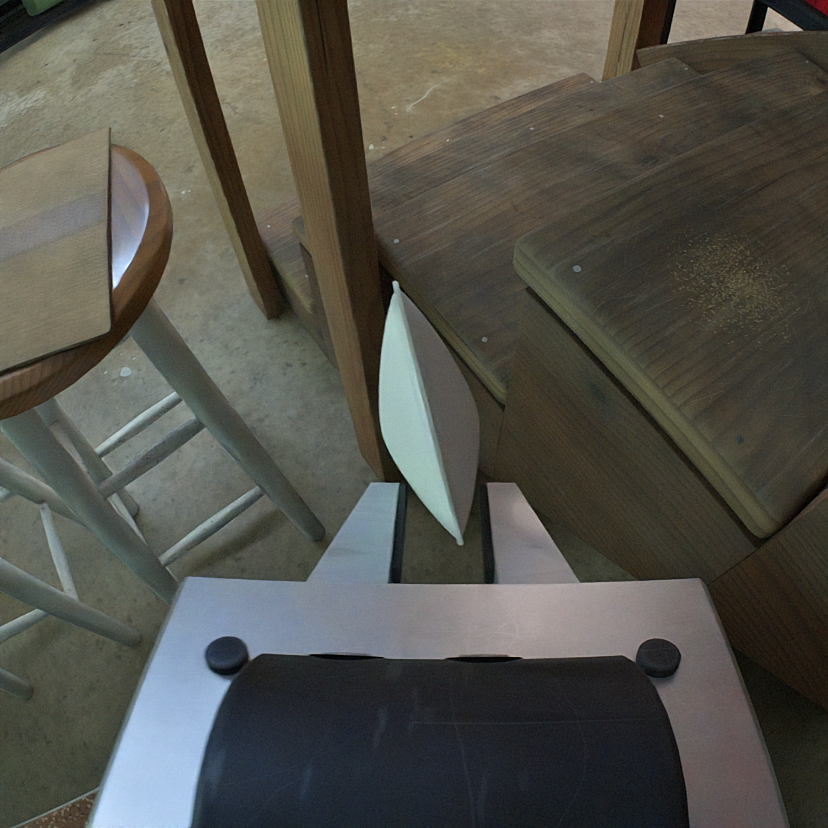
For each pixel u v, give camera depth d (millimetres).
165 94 1823
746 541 401
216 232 1529
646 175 495
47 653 1088
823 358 412
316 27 436
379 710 57
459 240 720
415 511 1197
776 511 367
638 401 439
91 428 1301
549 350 511
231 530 1192
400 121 1686
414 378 141
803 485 372
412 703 58
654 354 418
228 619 94
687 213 474
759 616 427
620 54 1360
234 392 1324
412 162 1058
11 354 486
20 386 481
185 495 1227
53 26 2208
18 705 1039
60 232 548
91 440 1288
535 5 1980
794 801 907
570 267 452
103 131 610
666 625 90
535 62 1806
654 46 1261
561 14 1949
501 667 65
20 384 481
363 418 1029
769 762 68
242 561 1165
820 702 396
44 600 844
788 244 460
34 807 945
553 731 54
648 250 458
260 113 1736
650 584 97
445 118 1686
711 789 65
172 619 93
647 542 532
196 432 781
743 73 878
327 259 713
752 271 448
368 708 57
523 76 1771
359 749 53
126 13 2152
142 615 1123
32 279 521
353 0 2029
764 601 413
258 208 1557
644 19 1242
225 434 803
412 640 90
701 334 424
